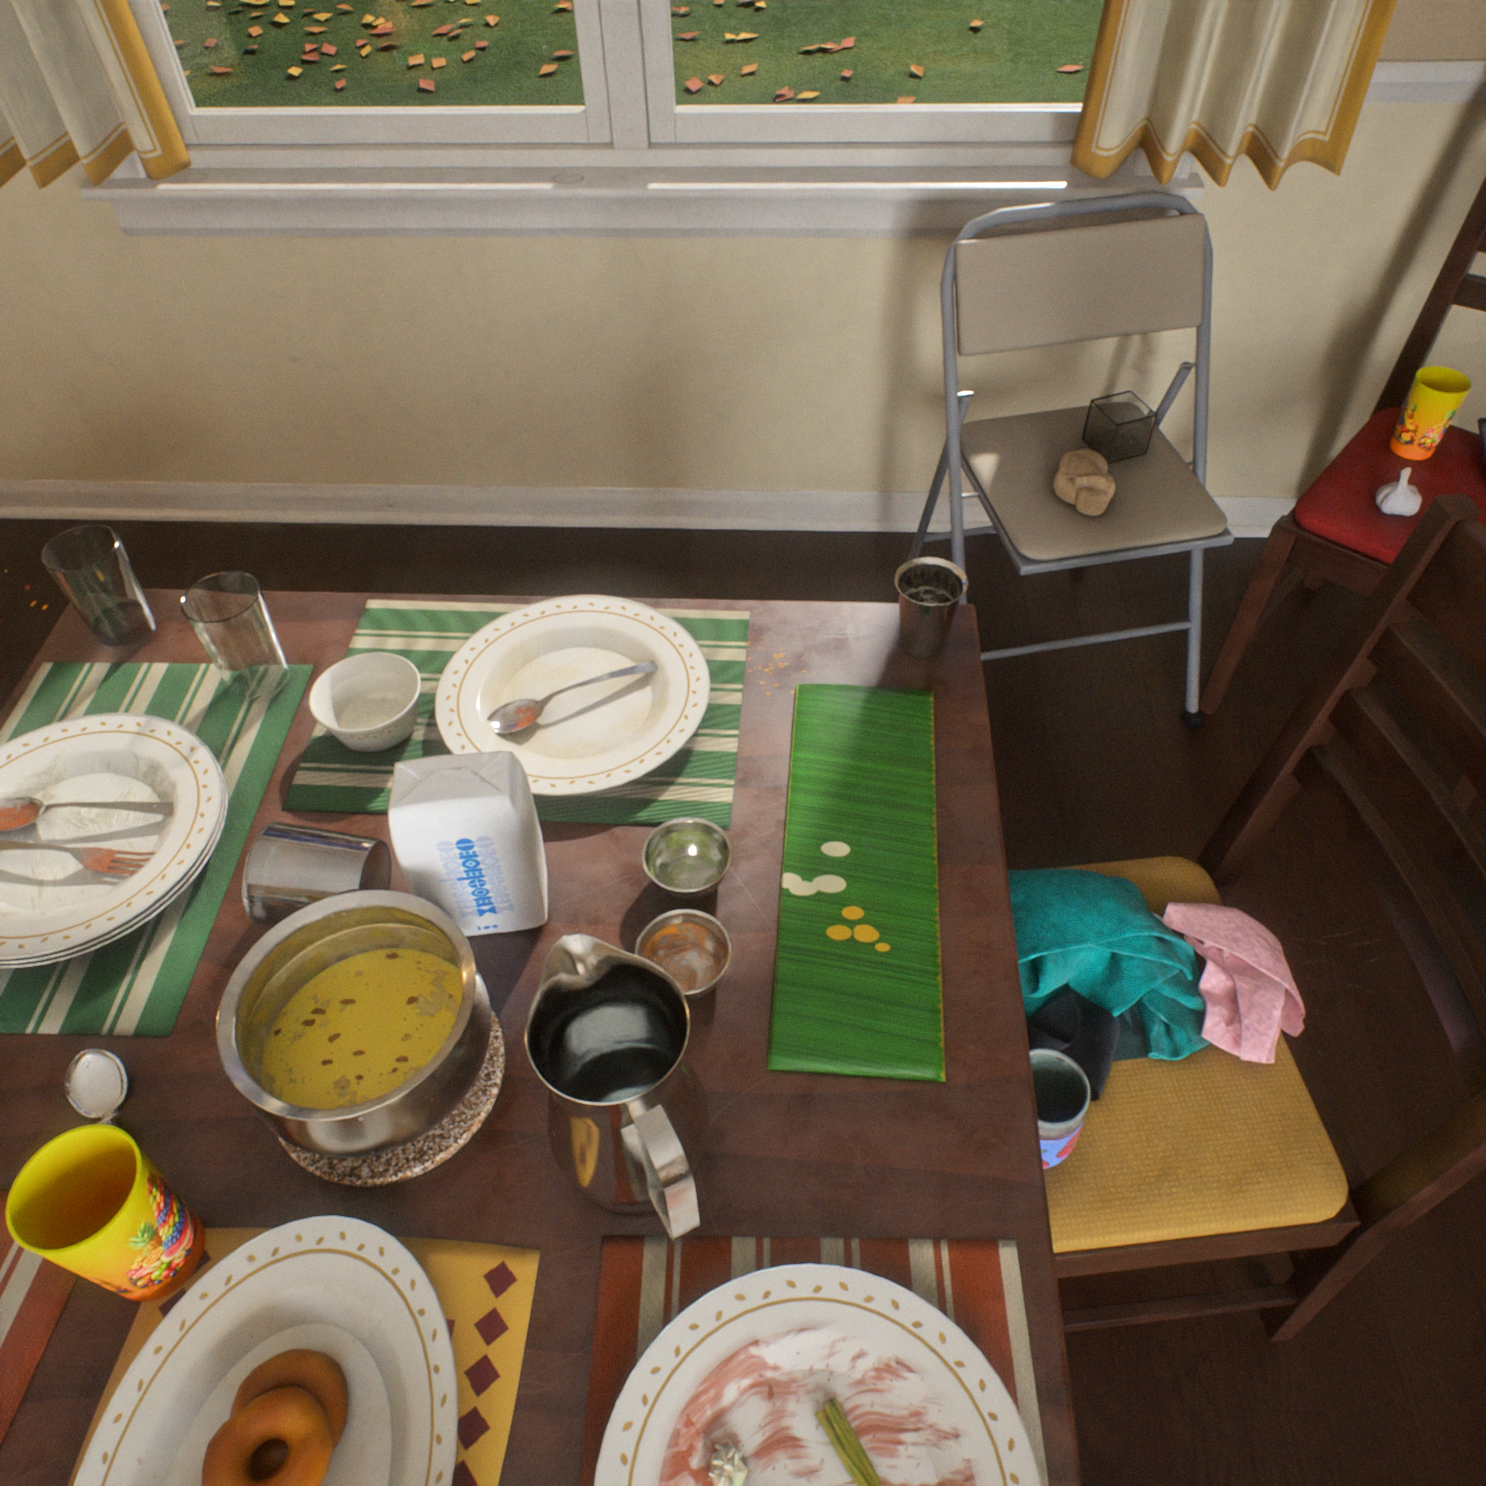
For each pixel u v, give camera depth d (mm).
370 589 2440
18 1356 777
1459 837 1032
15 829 1037
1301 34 1683
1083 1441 1386
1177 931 1306
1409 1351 1441
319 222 2090
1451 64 1803
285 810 1082
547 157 2020
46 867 1021
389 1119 789
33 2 1730
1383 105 1863
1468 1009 1016
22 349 2334
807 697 1157
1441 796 1060
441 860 898
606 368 2295
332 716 1135
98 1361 775
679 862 1029
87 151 1871
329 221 2087
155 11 1910
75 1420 752
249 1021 856
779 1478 716
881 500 2486
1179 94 1722
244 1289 779
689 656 1170
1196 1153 1139
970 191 1944
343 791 1094
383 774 1106
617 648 1201
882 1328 756
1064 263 1798
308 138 2041
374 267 2163
